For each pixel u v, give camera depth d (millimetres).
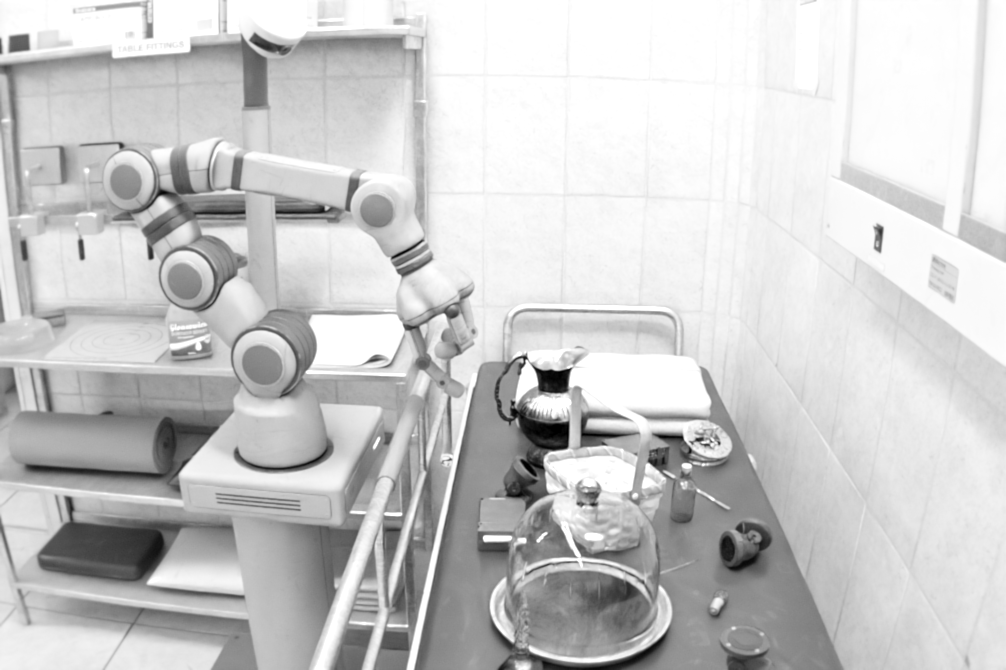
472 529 1416
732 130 2104
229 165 1270
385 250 1217
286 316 1383
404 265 1226
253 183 1277
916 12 936
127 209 1285
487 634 1145
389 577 1176
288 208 1937
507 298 2279
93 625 2280
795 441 1709
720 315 2258
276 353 1321
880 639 1179
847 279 1422
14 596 2198
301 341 1358
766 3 1922
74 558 2255
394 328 2146
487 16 2052
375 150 2167
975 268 797
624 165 2157
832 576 1423
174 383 2393
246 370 1334
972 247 805
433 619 1178
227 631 2320
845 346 1429
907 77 980
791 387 1750
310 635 1489
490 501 1432
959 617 936
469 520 1444
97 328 2193
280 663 1495
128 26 1882
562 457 1443
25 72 2115
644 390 1777
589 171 2166
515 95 2112
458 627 1160
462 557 1333
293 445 1370
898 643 1111
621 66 2079
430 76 2105
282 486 1340
